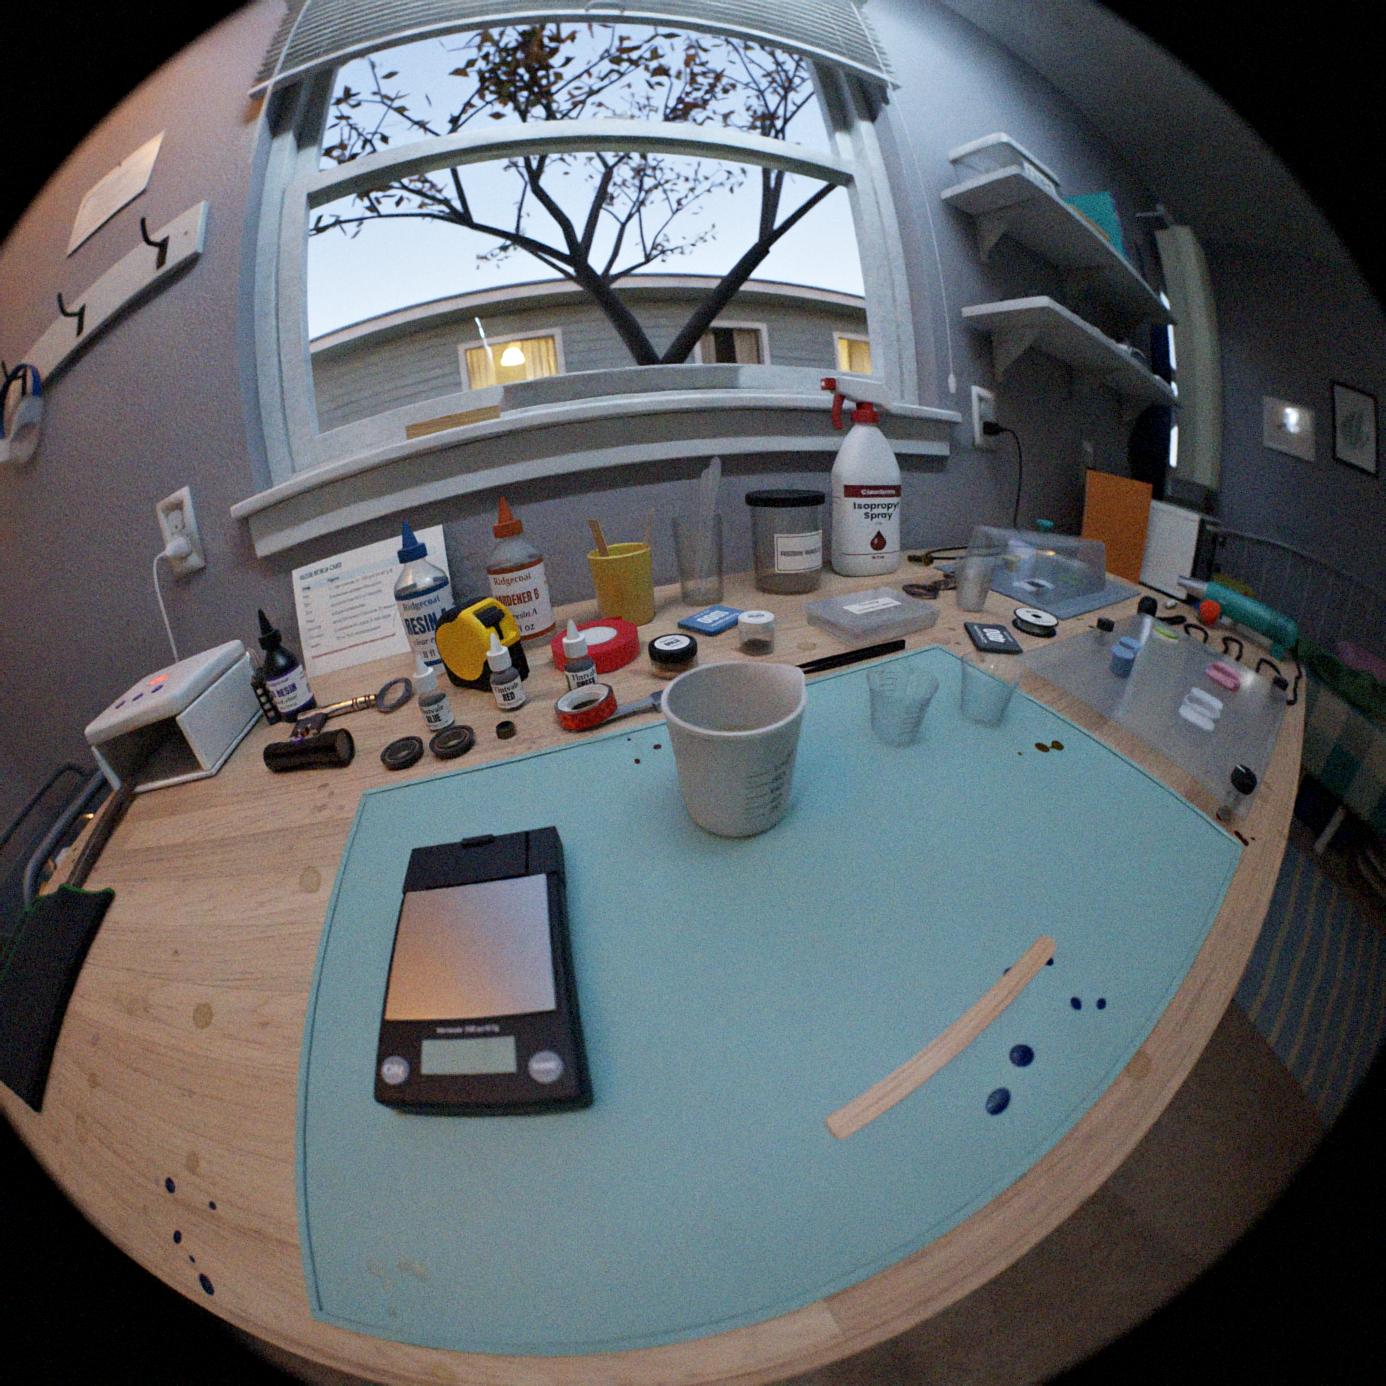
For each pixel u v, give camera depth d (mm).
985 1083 84
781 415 524
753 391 553
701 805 200
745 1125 92
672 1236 59
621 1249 55
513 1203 66
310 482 380
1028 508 734
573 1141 89
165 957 112
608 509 534
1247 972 301
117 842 178
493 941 142
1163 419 680
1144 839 142
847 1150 78
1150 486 508
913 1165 67
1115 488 558
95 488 241
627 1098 103
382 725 332
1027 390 612
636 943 159
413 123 593
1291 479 555
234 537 385
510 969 132
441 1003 117
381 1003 128
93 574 285
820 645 383
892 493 505
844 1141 81
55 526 211
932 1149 70
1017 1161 54
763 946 152
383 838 215
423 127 621
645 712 316
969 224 429
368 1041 111
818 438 551
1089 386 587
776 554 487
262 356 327
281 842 209
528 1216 63
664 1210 68
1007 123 275
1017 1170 51
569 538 535
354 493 418
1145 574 625
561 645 387
